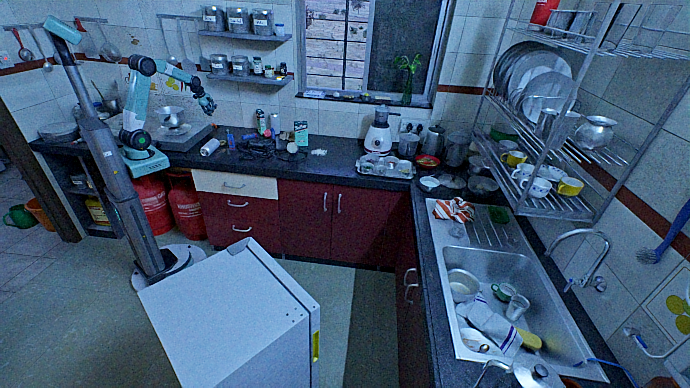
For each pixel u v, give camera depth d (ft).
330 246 7.381
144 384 5.387
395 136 7.633
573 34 3.103
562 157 4.542
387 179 6.174
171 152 6.661
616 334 3.339
